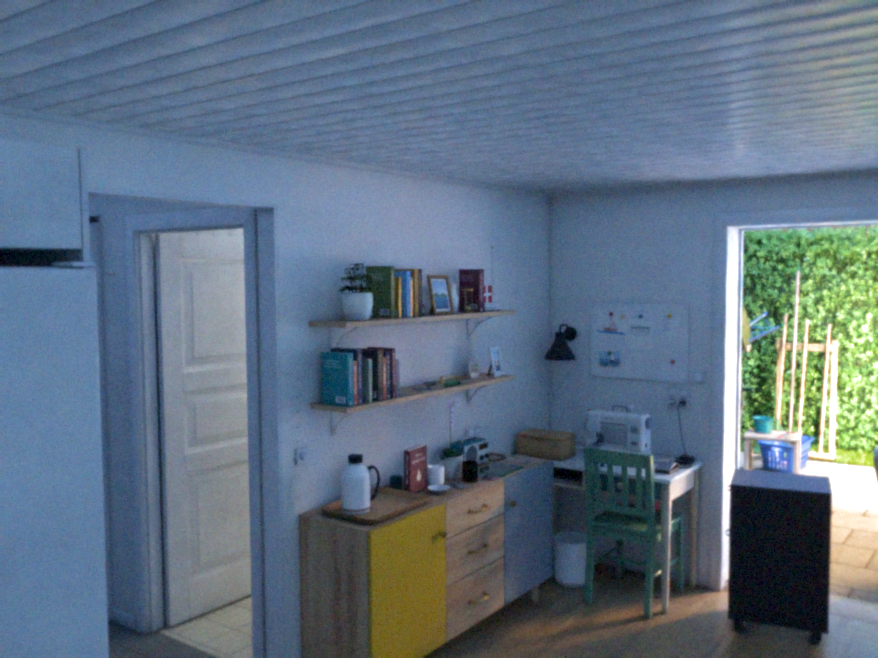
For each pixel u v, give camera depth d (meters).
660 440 4.838
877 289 8.037
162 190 2.893
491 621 4.269
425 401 4.190
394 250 3.947
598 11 1.589
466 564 3.805
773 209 4.388
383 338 3.903
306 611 3.488
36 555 1.905
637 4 1.549
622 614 4.347
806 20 1.652
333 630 3.396
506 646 3.980
